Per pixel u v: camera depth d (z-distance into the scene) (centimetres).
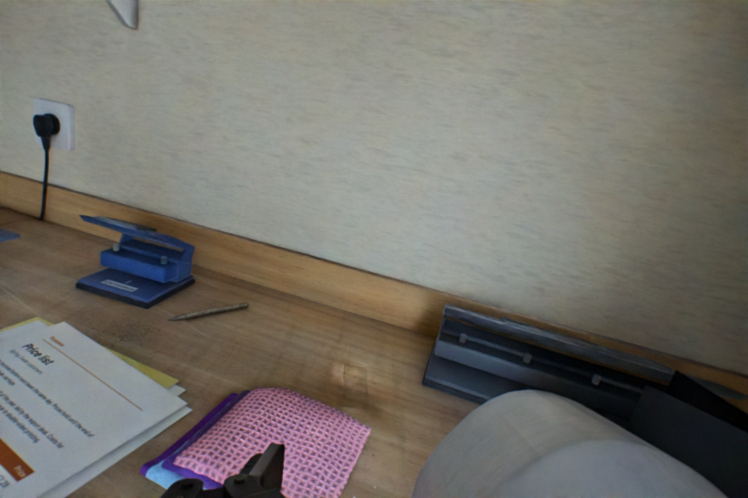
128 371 40.0
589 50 49.3
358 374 47.9
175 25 62.8
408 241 61.0
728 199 49.1
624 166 51.2
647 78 48.4
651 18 47.0
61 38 68.8
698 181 49.5
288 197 64.5
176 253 59.5
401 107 56.8
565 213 54.3
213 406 38.5
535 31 50.3
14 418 32.4
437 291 59.1
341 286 62.4
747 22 44.8
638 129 49.9
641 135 49.9
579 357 55.3
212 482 29.3
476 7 51.4
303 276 63.7
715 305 52.1
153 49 64.7
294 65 59.3
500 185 55.7
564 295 56.8
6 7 70.3
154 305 53.7
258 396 37.7
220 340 49.2
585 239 54.4
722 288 51.4
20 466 28.7
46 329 43.8
